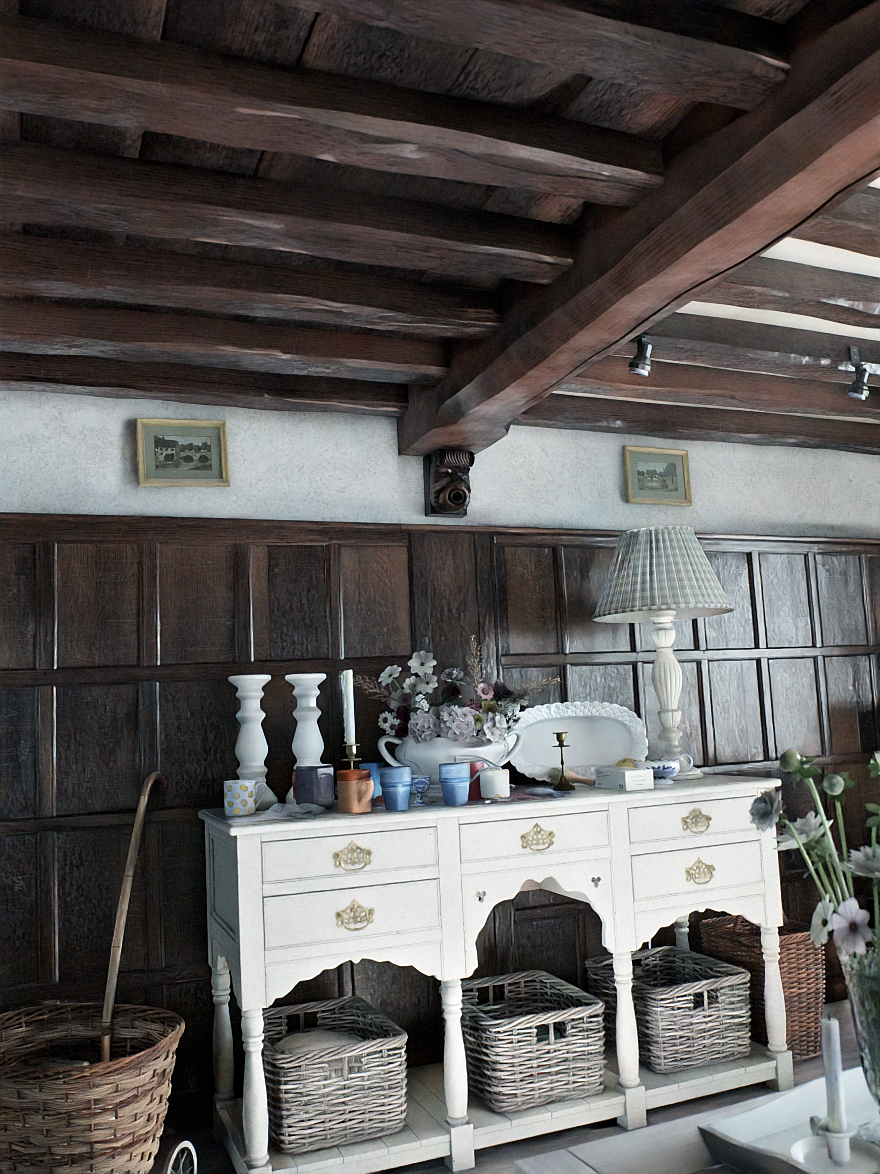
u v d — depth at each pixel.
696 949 3.285
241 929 2.214
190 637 2.814
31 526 2.683
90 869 2.630
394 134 1.609
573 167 1.735
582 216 2.070
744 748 3.469
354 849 2.335
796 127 1.488
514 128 1.682
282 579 2.935
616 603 2.949
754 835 2.763
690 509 3.546
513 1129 2.393
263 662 2.869
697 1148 1.298
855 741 3.663
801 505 3.744
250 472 2.963
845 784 1.237
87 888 2.620
